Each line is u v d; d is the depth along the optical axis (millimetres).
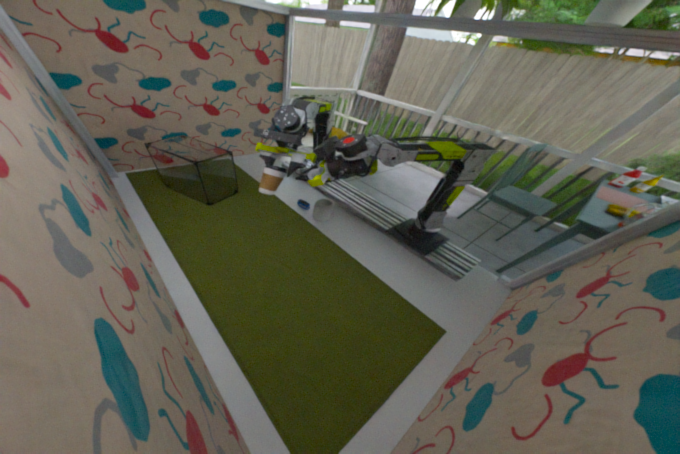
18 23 635
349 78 6091
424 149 550
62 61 728
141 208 886
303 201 1014
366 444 442
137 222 824
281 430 441
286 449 422
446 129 4927
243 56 999
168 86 928
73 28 693
